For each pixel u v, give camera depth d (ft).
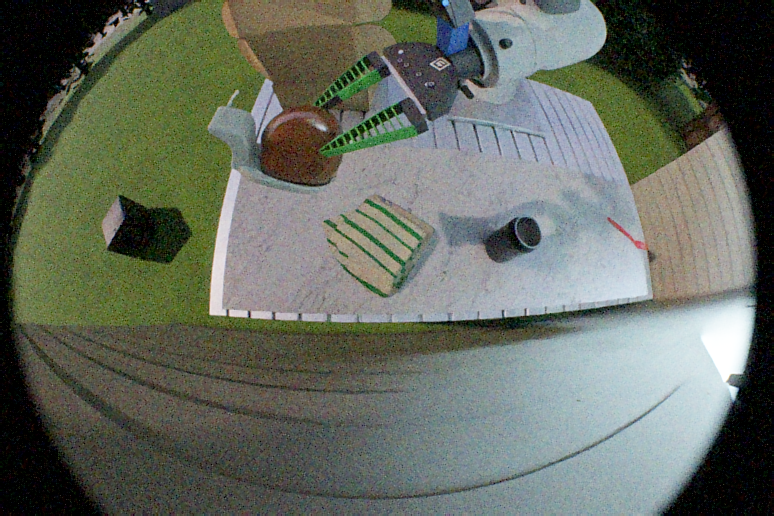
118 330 2.013
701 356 0.465
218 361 1.587
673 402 0.333
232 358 1.718
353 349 2.496
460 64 0.528
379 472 0.496
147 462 0.295
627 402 0.519
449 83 0.542
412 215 1.444
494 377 1.250
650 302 3.599
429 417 0.843
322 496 0.391
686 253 2.671
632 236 1.476
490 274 1.414
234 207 1.502
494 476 0.421
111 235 3.066
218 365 1.420
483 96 1.600
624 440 0.329
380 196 1.483
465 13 0.339
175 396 0.788
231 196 1.525
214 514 0.238
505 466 0.450
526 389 0.956
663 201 3.247
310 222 1.474
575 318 3.547
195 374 1.174
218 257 1.442
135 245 3.806
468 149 1.589
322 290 1.398
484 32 0.417
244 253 1.440
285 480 0.432
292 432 0.676
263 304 1.381
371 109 1.660
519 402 0.845
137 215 3.613
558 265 1.424
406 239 1.390
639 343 1.093
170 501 0.217
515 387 1.005
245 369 1.423
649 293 1.381
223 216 1.497
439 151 1.574
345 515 0.317
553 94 1.785
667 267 3.317
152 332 2.411
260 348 2.360
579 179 1.564
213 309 1.377
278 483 0.415
